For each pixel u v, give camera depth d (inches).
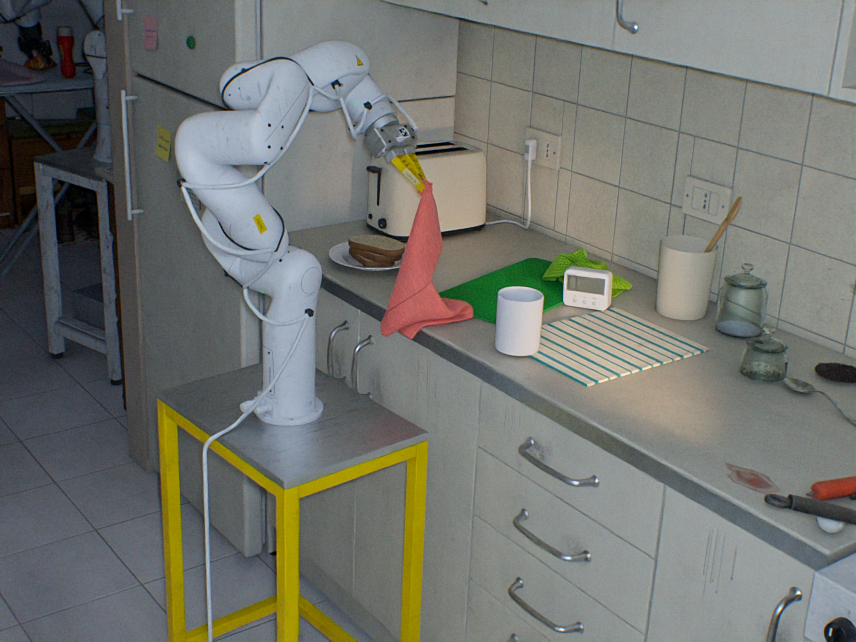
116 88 124.40
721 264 94.85
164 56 113.39
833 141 84.40
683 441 72.65
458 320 89.54
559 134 107.36
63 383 159.91
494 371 81.99
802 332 89.60
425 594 96.27
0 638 108.78
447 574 93.04
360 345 95.19
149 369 131.36
